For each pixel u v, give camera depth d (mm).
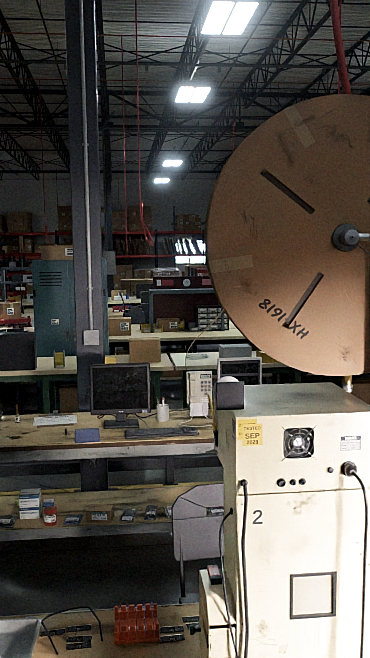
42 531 3896
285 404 1441
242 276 1389
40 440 3840
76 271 4640
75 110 4509
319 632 1412
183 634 1867
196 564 3892
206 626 1425
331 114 1368
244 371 4381
